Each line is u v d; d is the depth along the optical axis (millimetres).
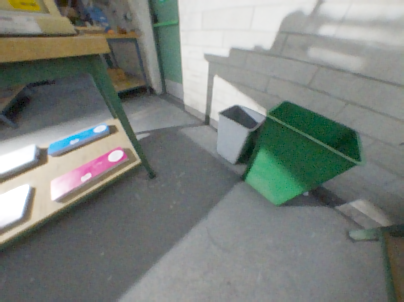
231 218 702
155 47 1502
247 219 700
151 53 1521
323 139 601
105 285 440
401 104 363
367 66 382
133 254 533
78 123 1299
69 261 477
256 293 461
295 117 663
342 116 517
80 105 1654
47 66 248
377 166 496
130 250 544
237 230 654
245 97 878
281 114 712
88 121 1338
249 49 667
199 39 863
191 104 1419
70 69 282
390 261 393
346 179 628
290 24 478
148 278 476
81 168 592
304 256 562
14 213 404
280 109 648
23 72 225
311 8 405
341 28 380
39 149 686
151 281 470
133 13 1253
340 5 352
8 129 1149
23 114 1411
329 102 529
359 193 605
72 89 2208
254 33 600
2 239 353
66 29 240
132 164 668
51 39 216
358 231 588
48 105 1637
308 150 430
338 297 444
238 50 717
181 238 609
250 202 779
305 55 503
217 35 750
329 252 572
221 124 818
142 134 1202
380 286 464
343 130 516
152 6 1173
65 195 496
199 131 1285
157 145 1100
